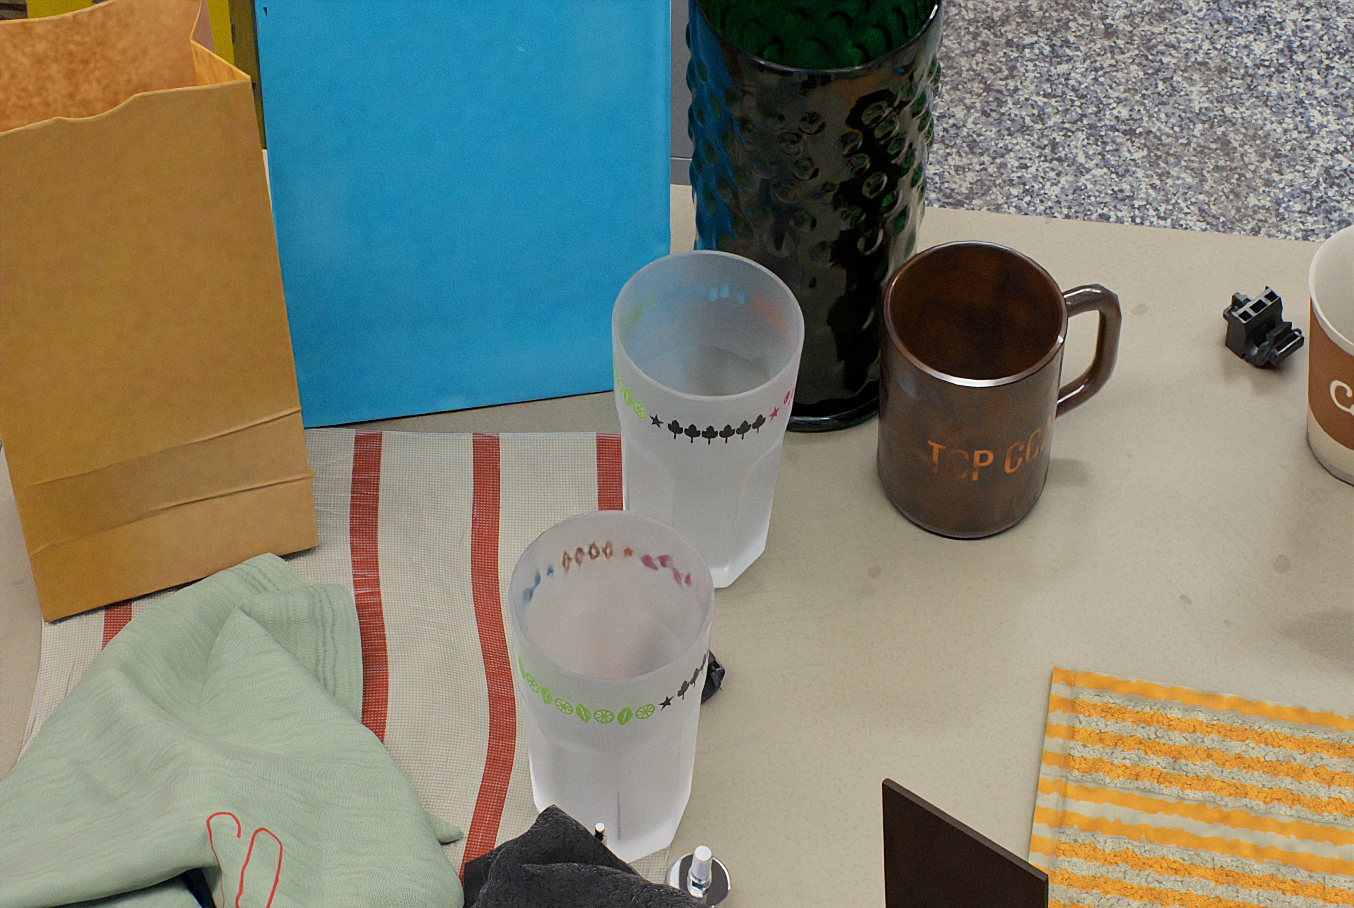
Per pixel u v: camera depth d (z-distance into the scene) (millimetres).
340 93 1436
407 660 1464
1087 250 1623
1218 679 1458
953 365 1536
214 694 1423
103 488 1433
